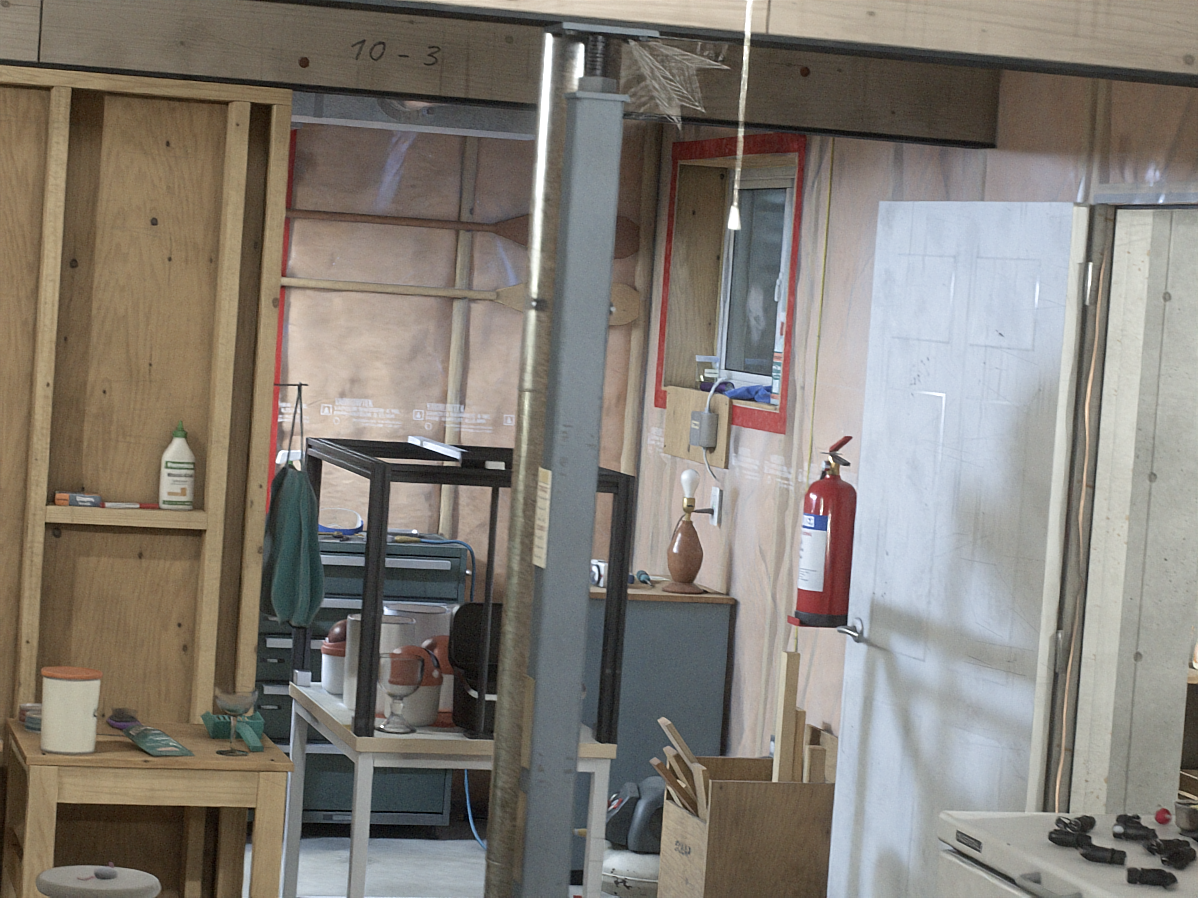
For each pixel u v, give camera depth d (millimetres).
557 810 4780
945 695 7333
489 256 10101
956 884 5605
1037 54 4880
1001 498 7117
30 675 6965
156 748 6571
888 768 7583
